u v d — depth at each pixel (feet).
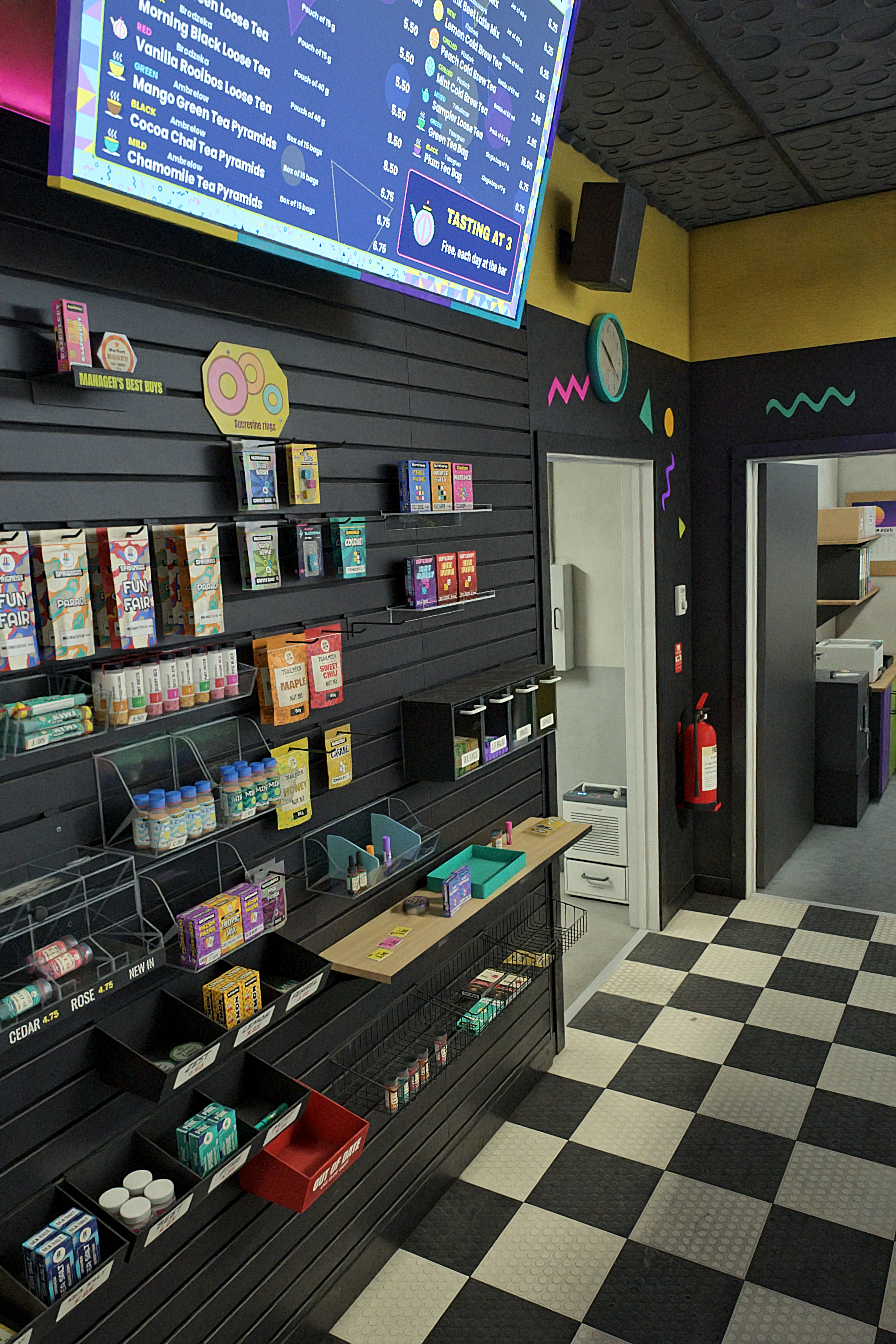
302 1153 6.867
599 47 8.388
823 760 18.414
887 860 16.565
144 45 4.049
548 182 10.057
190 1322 6.197
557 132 10.103
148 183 4.263
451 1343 7.312
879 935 13.754
